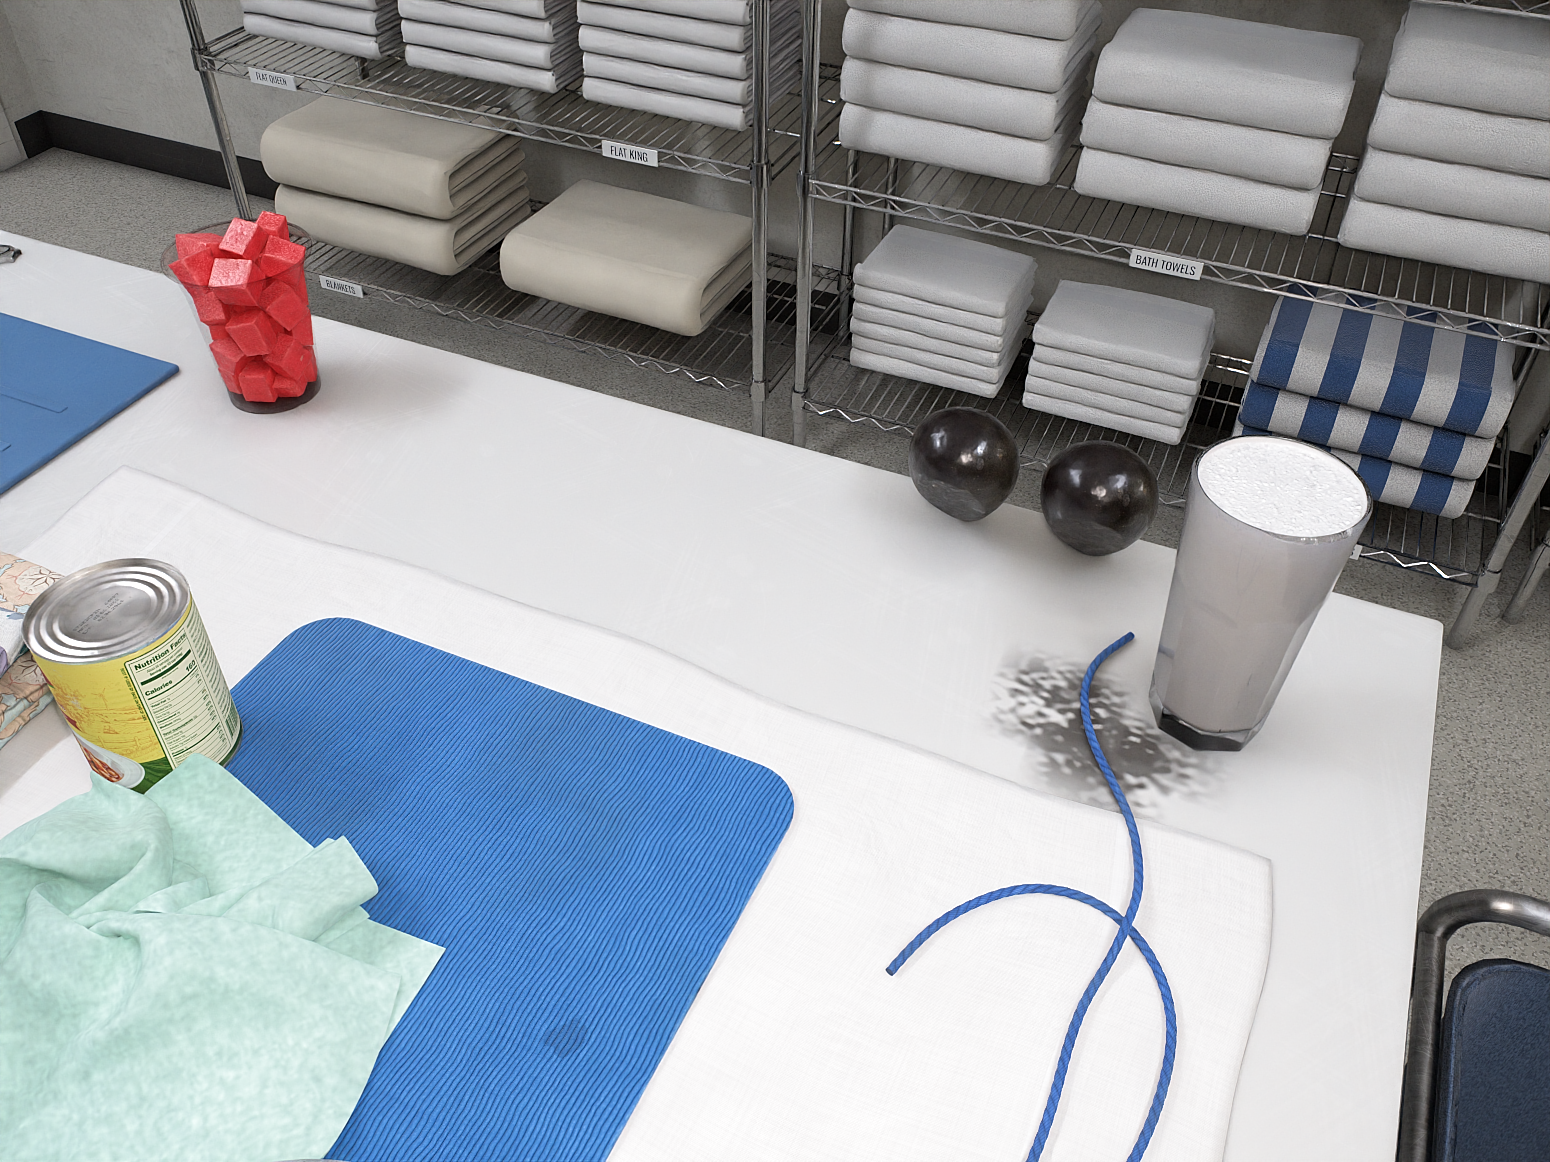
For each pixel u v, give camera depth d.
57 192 3.193
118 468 0.889
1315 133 1.785
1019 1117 0.558
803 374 2.262
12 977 0.566
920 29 1.921
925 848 0.662
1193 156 1.861
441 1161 0.539
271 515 0.856
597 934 0.620
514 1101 0.558
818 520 0.858
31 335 1.006
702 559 0.827
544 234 2.473
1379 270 2.202
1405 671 0.760
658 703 0.733
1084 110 2.118
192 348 1.005
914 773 0.697
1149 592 0.809
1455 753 1.897
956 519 0.860
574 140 2.714
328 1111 0.548
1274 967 0.614
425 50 2.299
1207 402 2.473
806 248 2.104
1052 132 1.945
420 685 0.739
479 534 0.843
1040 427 2.496
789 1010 0.594
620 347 2.693
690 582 0.811
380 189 2.481
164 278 1.085
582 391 0.967
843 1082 0.569
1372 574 2.189
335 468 0.894
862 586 0.810
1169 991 0.598
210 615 0.783
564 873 0.645
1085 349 2.138
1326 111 1.756
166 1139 0.539
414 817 0.670
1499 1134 0.979
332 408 0.947
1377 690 0.748
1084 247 2.394
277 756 0.699
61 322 1.032
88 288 1.072
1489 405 1.898
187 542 0.833
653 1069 0.570
